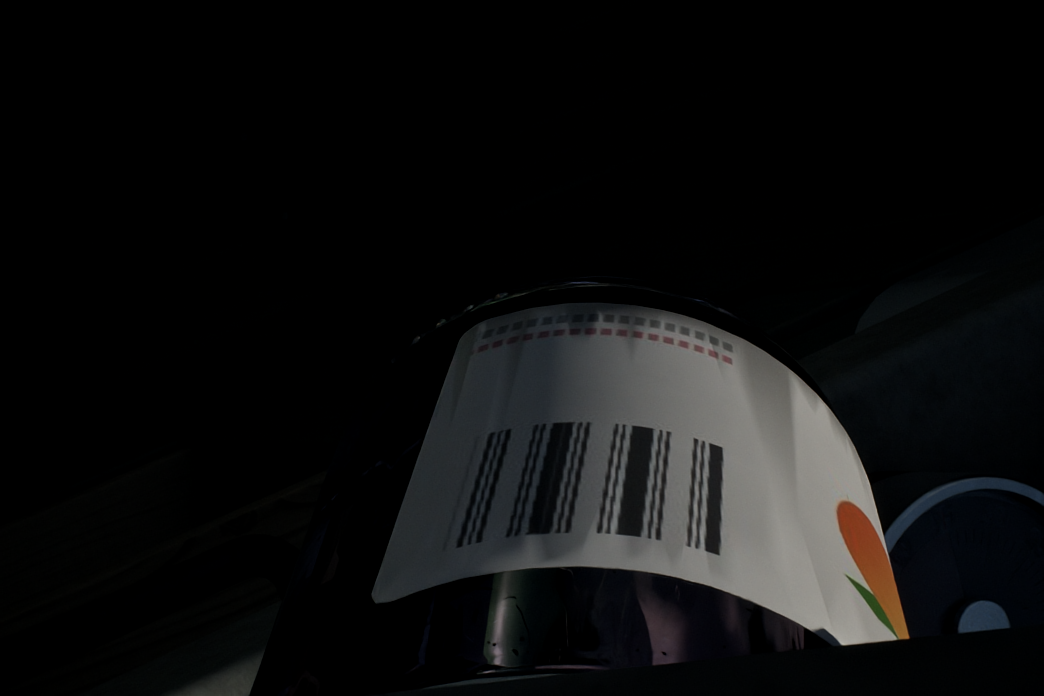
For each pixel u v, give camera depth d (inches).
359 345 56.92
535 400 8.33
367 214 57.11
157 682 19.07
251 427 48.10
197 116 55.37
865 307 34.38
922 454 21.53
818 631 7.36
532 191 59.00
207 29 55.54
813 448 8.64
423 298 57.66
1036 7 65.72
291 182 56.32
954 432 21.68
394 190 57.43
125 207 54.58
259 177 56.03
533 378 8.50
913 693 4.49
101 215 54.33
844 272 37.05
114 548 49.43
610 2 60.07
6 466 53.25
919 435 21.52
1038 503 20.14
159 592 22.87
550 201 59.20
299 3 56.53
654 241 53.06
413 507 7.90
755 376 8.84
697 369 8.65
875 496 20.23
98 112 54.38
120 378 54.42
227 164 55.65
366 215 57.10
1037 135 45.87
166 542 38.35
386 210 57.33
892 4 63.70
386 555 7.69
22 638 22.40
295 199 56.35
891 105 63.59
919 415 21.52
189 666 19.23
